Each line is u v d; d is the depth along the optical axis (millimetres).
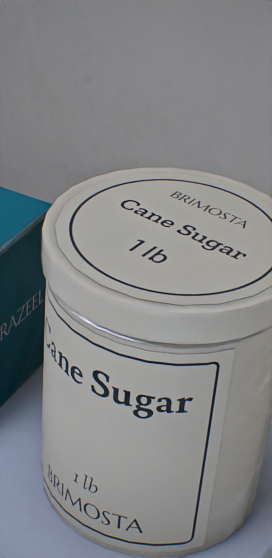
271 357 362
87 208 374
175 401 351
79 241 357
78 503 392
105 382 354
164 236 363
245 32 443
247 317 337
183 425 358
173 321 331
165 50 468
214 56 456
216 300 336
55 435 388
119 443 365
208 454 369
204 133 477
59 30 492
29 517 407
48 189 541
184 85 471
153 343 339
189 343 336
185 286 341
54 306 361
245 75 453
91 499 386
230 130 469
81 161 521
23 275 435
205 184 393
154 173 397
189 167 490
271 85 448
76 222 366
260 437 387
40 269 447
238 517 403
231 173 479
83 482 384
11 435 442
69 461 385
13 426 446
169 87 475
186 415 355
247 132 465
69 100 508
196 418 357
